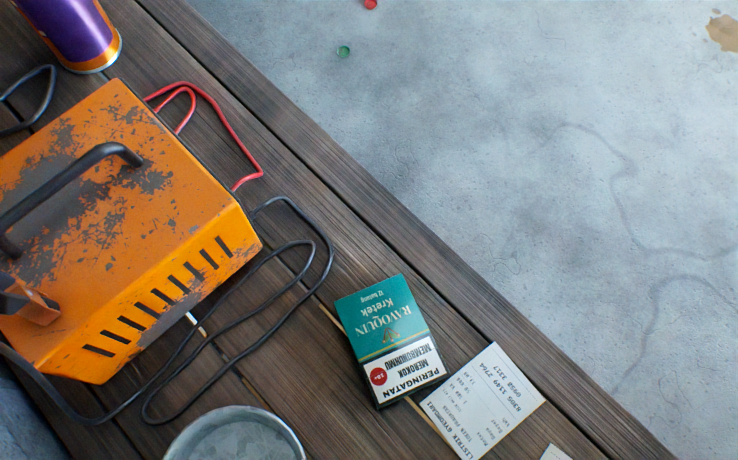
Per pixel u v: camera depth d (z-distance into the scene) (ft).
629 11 4.150
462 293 1.527
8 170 1.303
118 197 1.272
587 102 3.876
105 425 1.425
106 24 1.754
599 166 3.697
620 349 3.268
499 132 3.808
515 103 3.888
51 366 1.181
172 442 1.311
